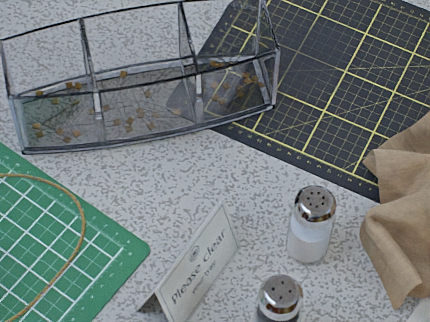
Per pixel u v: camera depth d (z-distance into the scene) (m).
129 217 1.037
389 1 1.164
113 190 1.050
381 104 1.102
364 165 1.068
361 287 1.009
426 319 0.995
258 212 1.043
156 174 1.060
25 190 1.044
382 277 1.003
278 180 1.060
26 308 0.984
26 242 1.019
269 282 0.914
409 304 1.003
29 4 1.153
